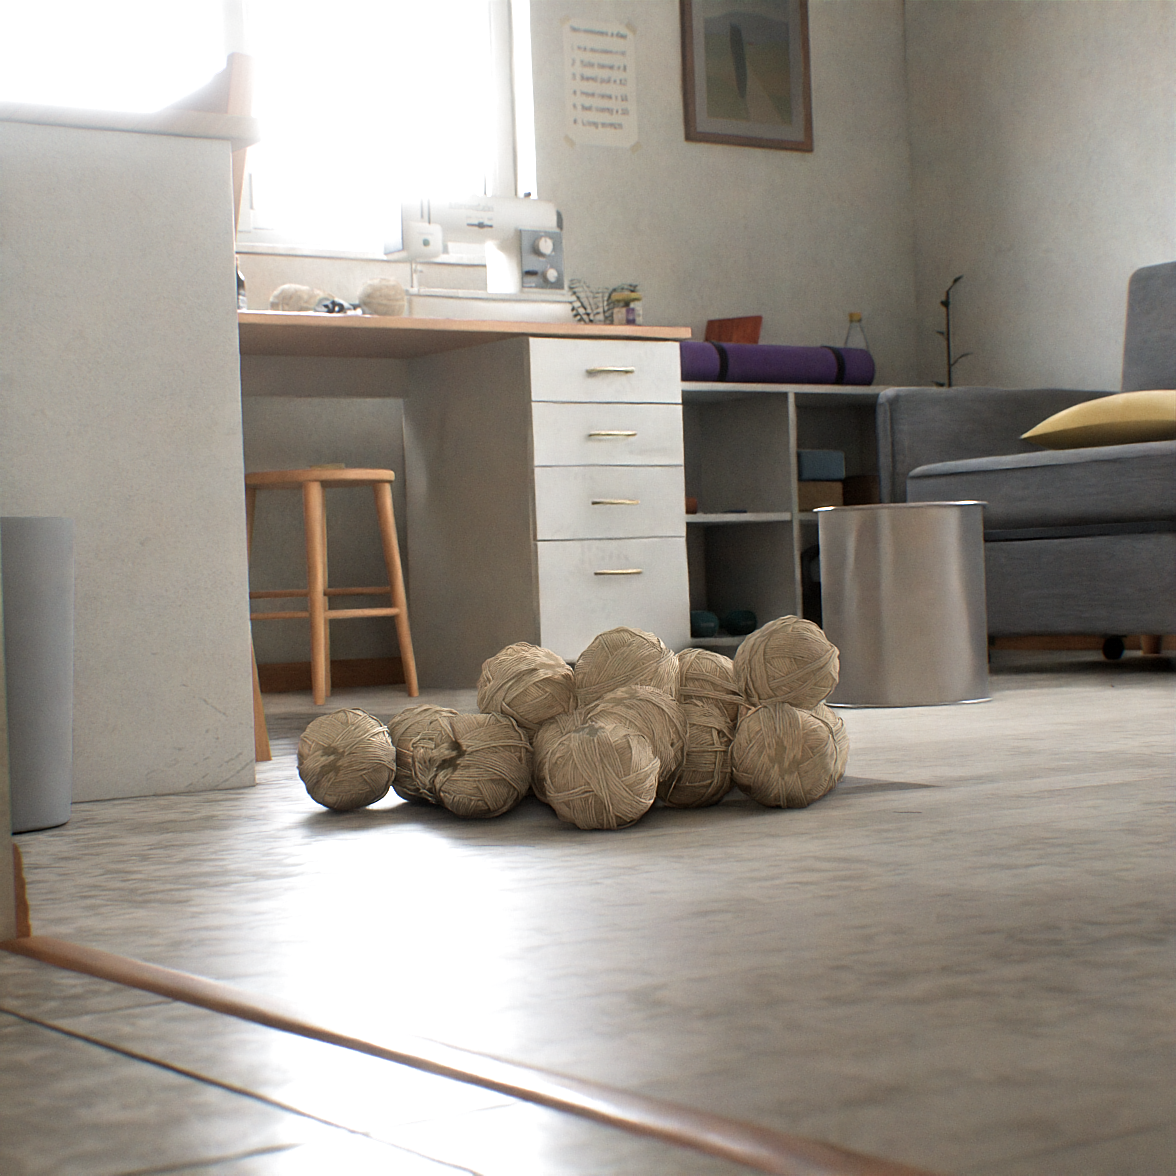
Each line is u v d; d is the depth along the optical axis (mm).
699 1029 1094
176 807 2378
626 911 1498
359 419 5320
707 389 5397
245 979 1289
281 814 2257
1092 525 4465
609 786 1977
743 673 2166
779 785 2100
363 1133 917
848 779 2400
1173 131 5536
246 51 5271
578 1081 974
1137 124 5626
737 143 5926
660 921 1448
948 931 1362
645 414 4902
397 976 1279
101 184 2513
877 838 1855
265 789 2558
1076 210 5797
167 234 2555
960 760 2586
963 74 6105
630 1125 900
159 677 2540
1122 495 4386
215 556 2580
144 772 2528
